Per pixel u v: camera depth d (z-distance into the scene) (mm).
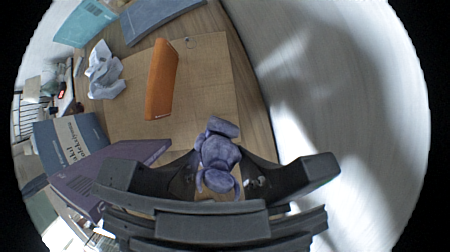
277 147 238
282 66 121
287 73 118
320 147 101
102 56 158
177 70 200
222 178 69
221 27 188
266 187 62
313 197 127
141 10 154
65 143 106
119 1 146
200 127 221
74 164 90
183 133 222
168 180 59
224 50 194
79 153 131
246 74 208
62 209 700
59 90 348
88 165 97
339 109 65
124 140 218
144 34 177
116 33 174
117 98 204
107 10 116
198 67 200
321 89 78
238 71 207
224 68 201
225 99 212
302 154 143
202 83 206
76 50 164
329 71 61
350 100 51
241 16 145
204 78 204
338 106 65
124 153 147
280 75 134
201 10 177
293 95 125
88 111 209
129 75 196
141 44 187
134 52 190
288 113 152
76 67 161
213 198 258
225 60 198
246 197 108
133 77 198
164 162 238
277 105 177
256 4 95
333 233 73
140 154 145
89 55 177
